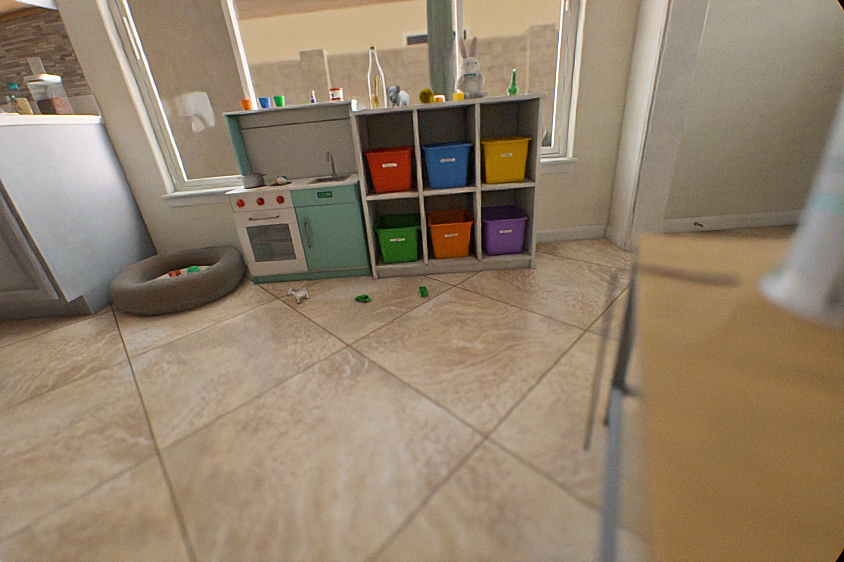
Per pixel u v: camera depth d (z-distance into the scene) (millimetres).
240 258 1910
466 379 1068
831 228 379
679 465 249
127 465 889
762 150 1862
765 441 261
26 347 1491
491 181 1632
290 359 1240
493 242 1743
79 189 1709
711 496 229
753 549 200
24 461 930
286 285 1842
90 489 836
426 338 1285
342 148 1859
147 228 2106
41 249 1524
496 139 1792
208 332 1465
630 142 1759
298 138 1842
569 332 1241
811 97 1754
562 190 1968
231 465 860
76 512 786
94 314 1730
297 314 1540
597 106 1790
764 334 373
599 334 1214
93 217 1770
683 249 595
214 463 870
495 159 1584
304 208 1697
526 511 702
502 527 679
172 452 913
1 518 782
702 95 1761
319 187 1655
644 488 238
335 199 1678
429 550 654
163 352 1355
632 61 1696
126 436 978
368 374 1129
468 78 1590
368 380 1103
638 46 1643
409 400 1008
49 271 1555
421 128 1809
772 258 535
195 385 1154
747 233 1944
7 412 1117
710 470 244
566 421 892
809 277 402
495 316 1381
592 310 1359
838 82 1722
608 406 835
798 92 1747
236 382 1150
